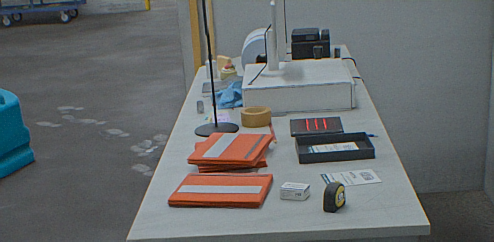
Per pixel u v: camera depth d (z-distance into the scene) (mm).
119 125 6508
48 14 13446
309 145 2346
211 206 1955
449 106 4348
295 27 4199
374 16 4154
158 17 12412
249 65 3028
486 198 4426
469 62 4237
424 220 1773
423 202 4443
